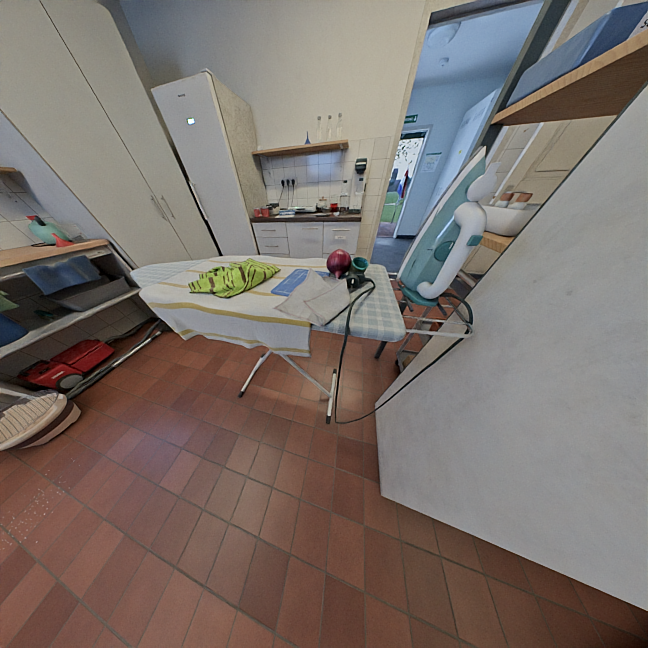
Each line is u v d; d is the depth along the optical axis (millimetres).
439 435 383
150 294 407
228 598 502
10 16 662
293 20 1097
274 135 1544
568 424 180
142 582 528
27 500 686
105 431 892
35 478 742
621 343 153
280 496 677
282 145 1581
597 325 169
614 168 172
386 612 477
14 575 542
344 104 1305
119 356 1334
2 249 940
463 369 341
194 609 490
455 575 519
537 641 435
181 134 1267
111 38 931
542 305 220
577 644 430
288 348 389
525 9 1458
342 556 556
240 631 462
